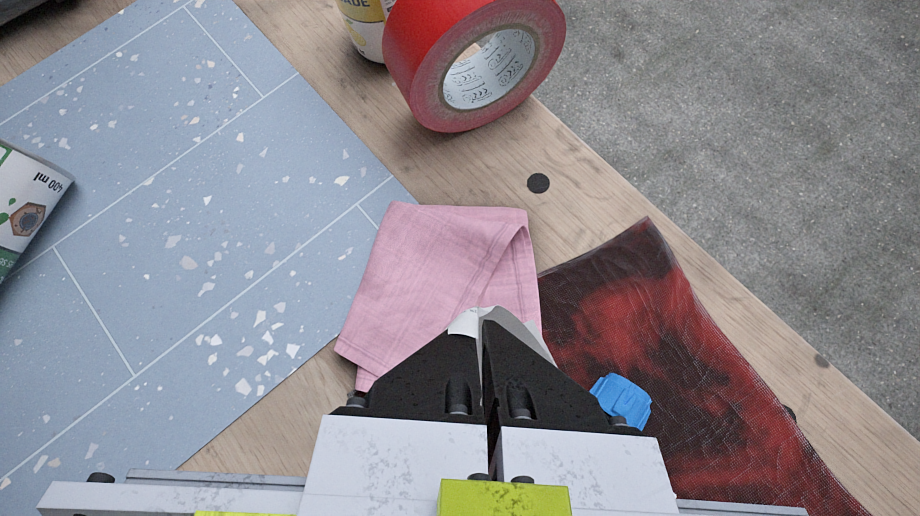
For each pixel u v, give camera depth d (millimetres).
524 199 420
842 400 359
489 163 433
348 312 400
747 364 369
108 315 411
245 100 467
